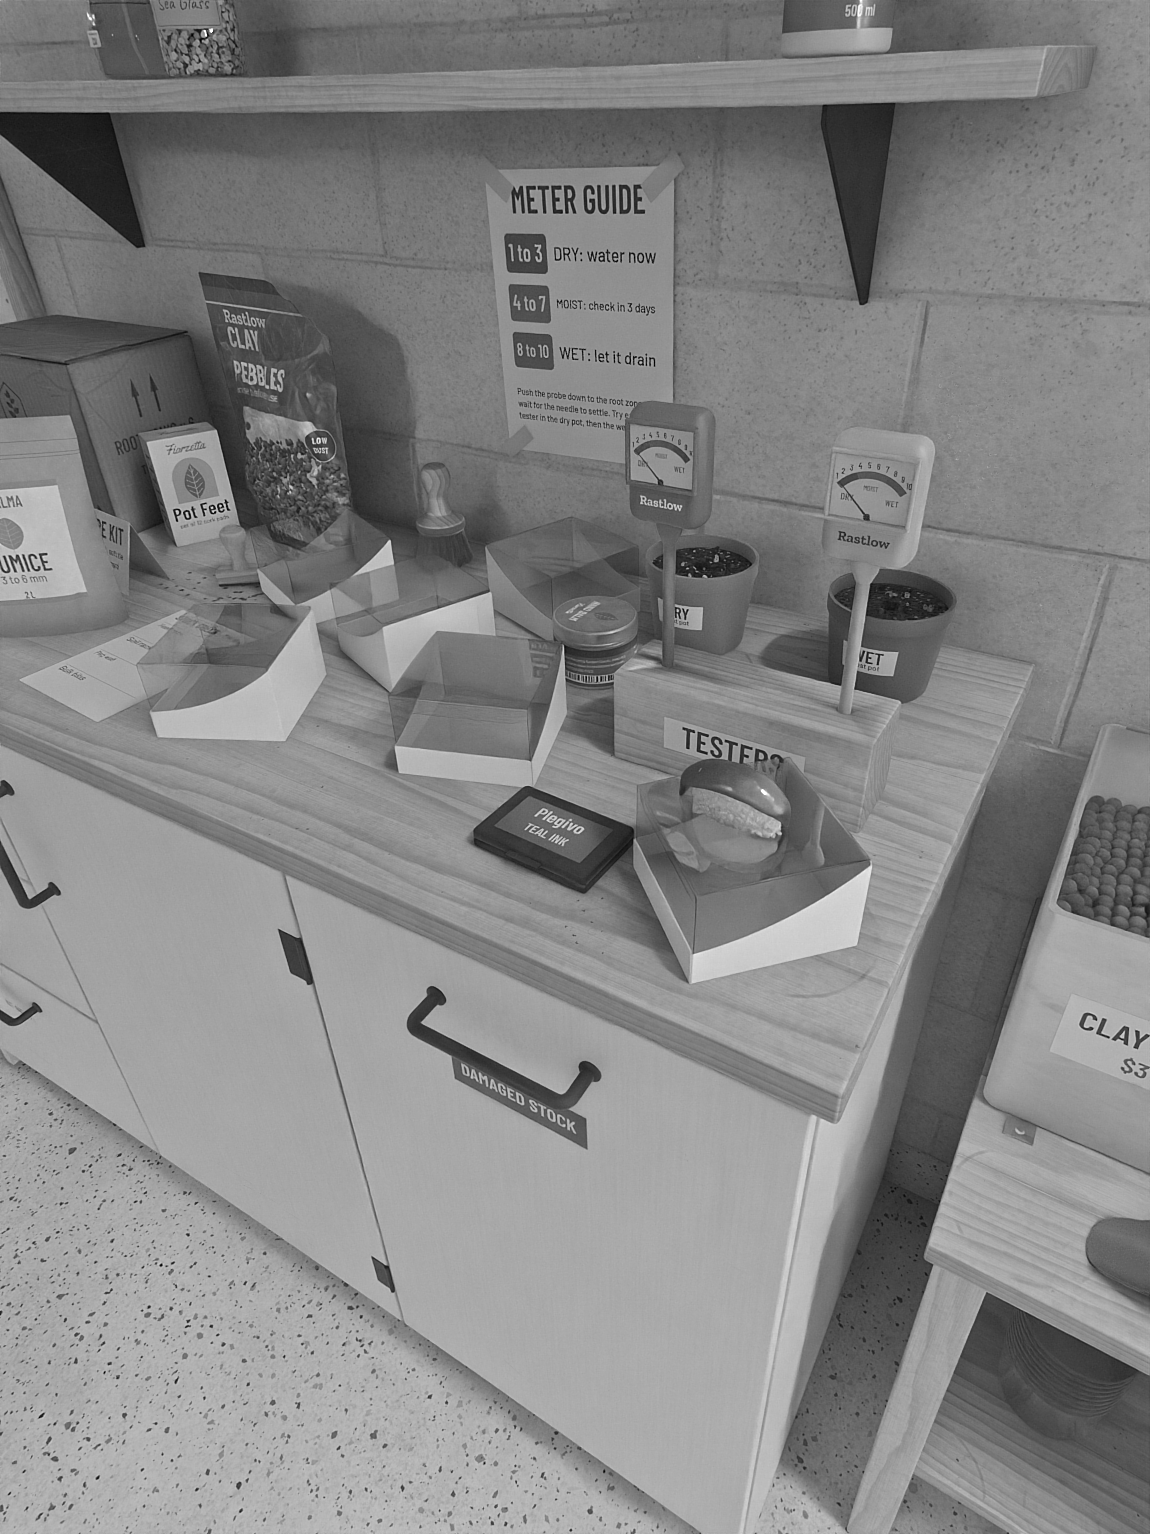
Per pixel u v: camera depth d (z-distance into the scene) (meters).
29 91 1.007
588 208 0.952
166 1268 1.390
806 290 0.888
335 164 1.080
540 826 0.733
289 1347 1.298
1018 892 1.095
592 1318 0.905
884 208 0.824
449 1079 0.812
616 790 0.796
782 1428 1.077
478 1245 0.961
